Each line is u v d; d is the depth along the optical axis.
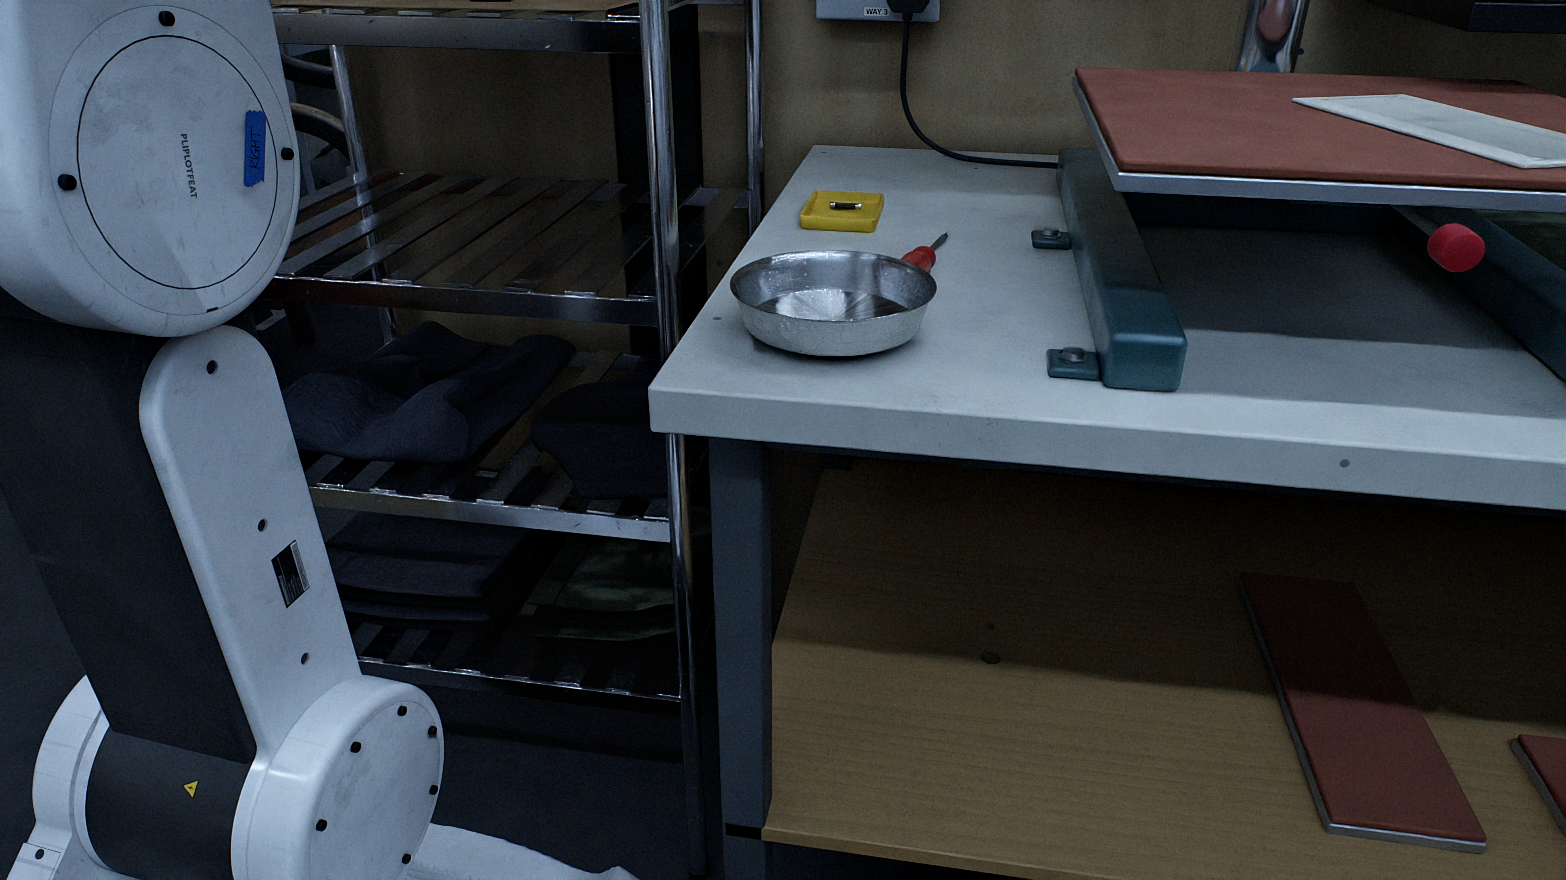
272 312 3.119
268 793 0.606
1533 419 0.650
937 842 0.908
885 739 1.018
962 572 1.267
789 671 1.106
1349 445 0.622
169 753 0.627
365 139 1.415
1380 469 0.626
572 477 1.167
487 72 1.373
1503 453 0.611
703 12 1.290
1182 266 0.911
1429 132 0.685
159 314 0.457
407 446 1.157
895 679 1.095
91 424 0.504
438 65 1.380
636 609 1.283
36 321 0.479
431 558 1.340
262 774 0.612
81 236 0.415
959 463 0.724
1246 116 0.747
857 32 1.269
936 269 0.901
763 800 0.907
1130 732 1.027
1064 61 1.244
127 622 0.578
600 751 1.540
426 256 1.085
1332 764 0.964
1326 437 0.627
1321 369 0.716
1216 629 1.171
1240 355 0.738
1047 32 1.232
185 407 0.519
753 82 1.272
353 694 0.654
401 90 1.405
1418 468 0.621
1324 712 1.025
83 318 0.443
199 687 0.590
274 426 0.581
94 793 0.630
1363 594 1.230
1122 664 1.117
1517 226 1.022
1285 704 1.047
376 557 1.338
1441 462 0.617
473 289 1.009
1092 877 0.880
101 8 0.411
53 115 0.397
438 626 1.309
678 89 1.339
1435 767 0.961
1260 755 1.000
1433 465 0.619
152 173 0.444
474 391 1.233
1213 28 1.199
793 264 0.807
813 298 0.802
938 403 0.667
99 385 0.489
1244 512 1.391
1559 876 0.878
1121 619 1.186
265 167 0.506
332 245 1.118
